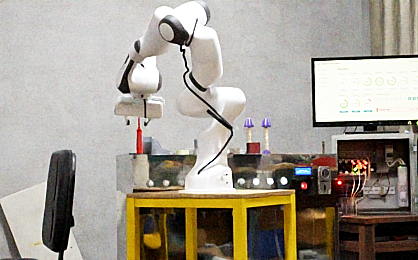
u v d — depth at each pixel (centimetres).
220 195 278.5
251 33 490.7
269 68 494.5
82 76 446.3
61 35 442.7
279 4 499.7
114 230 449.2
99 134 448.6
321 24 511.4
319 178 373.5
